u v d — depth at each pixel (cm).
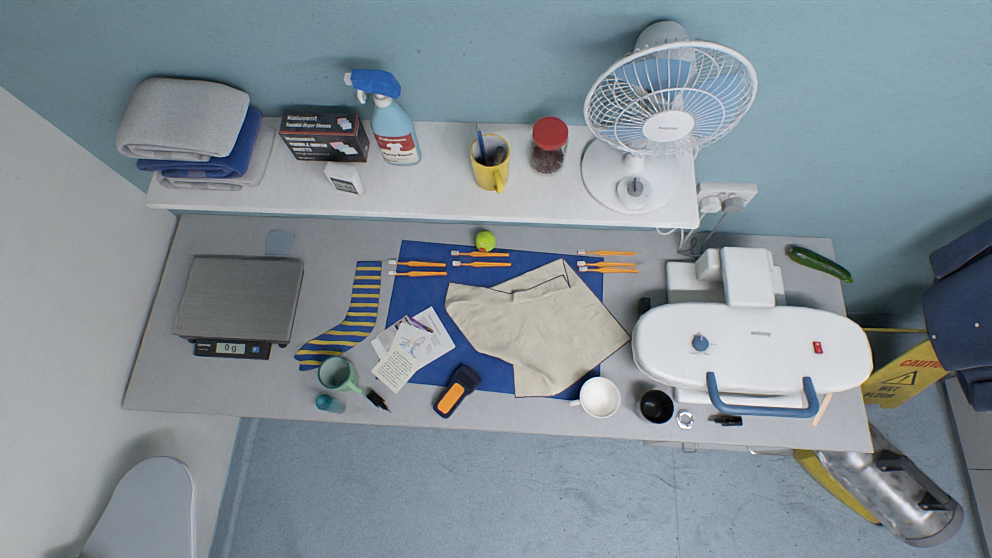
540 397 143.6
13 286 117.4
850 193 133.9
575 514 210.0
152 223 160.9
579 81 100.9
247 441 223.3
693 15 84.9
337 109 113.5
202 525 194.2
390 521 211.2
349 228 164.8
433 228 163.9
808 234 157.5
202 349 148.6
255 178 108.1
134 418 156.8
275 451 222.7
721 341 131.5
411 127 100.8
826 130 110.6
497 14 87.0
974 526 204.0
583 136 112.9
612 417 141.1
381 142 103.7
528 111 110.3
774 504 209.1
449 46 94.3
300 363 149.0
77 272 134.3
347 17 89.4
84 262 136.3
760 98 102.5
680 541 205.3
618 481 214.0
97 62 103.7
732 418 135.9
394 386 145.9
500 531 208.6
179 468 136.0
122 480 135.3
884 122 107.1
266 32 93.7
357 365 148.6
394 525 210.6
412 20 89.2
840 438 137.3
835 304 150.7
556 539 206.9
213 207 109.8
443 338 150.5
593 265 157.3
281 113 116.0
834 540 203.8
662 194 104.9
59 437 131.0
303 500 215.2
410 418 142.7
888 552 201.7
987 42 86.6
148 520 131.6
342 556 207.1
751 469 214.1
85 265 136.7
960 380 138.8
